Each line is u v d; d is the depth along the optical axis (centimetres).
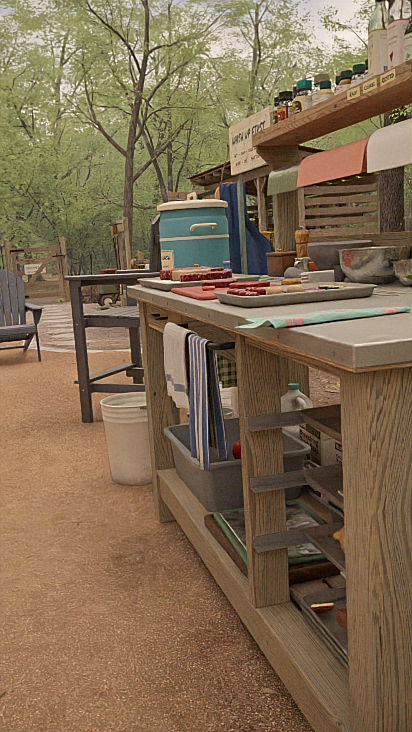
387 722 109.6
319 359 106.8
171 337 190.4
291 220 278.6
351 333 105.7
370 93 182.9
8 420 459.8
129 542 258.7
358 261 192.9
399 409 101.9
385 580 105.6
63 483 328.8
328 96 221.3
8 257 1443.9
